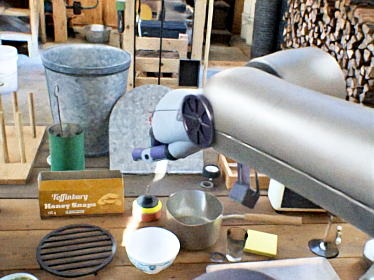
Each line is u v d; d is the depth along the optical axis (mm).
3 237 1025
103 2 6539
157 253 999
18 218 1094
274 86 290
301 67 342
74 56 1549
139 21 4506
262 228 1141
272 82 296
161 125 505
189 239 1016
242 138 290
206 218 1143
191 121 334
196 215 1152
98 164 1431
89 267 964
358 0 3303
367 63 3201
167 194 1304
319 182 238
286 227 1154
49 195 1072
